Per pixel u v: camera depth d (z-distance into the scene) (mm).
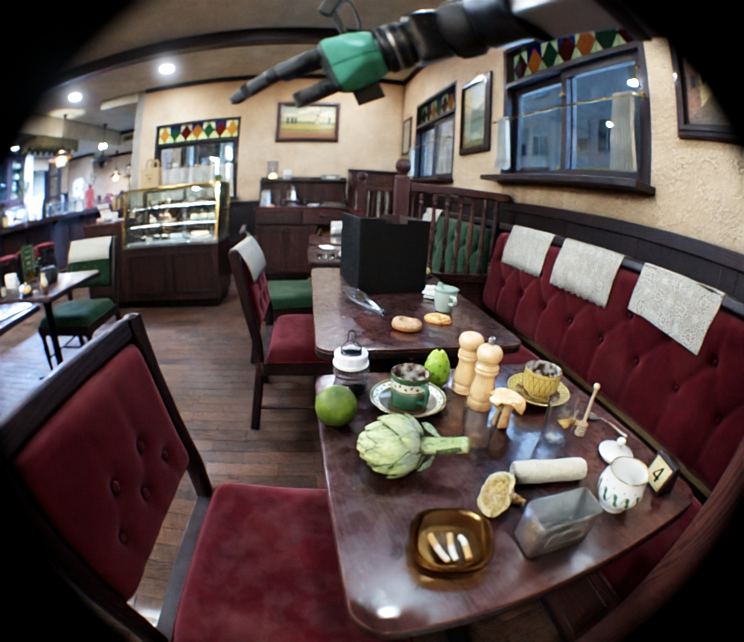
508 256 1808
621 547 334
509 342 1023
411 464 467
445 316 1167
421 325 1073
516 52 1663
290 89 3766
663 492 403
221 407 1693
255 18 2045
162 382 652
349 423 625
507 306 1795
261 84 295
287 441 1508
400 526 412
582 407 687
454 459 543
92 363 449
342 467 516
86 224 4443
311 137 4037
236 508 662
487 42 259
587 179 1162
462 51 292
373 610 290
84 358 430
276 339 1545
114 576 315
